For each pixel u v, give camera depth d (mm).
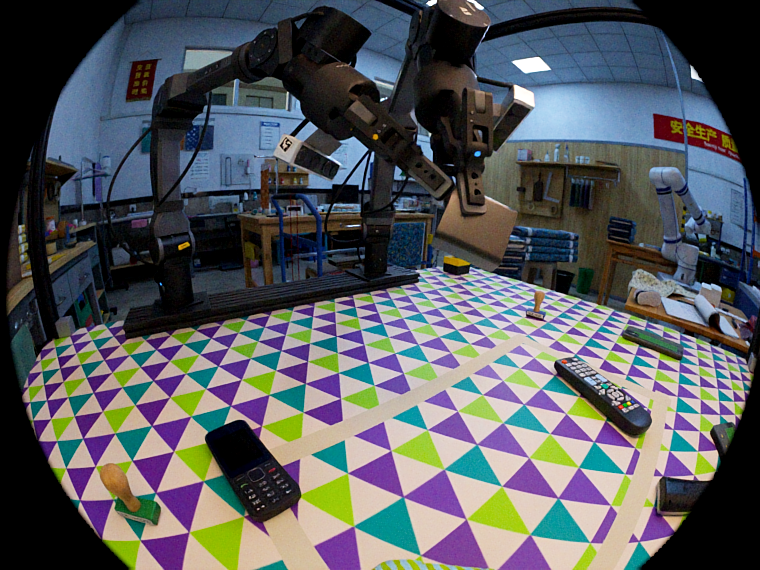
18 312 364
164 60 2579
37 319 498
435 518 201
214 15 2672
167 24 2318
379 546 176
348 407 341
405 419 325
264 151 3993
